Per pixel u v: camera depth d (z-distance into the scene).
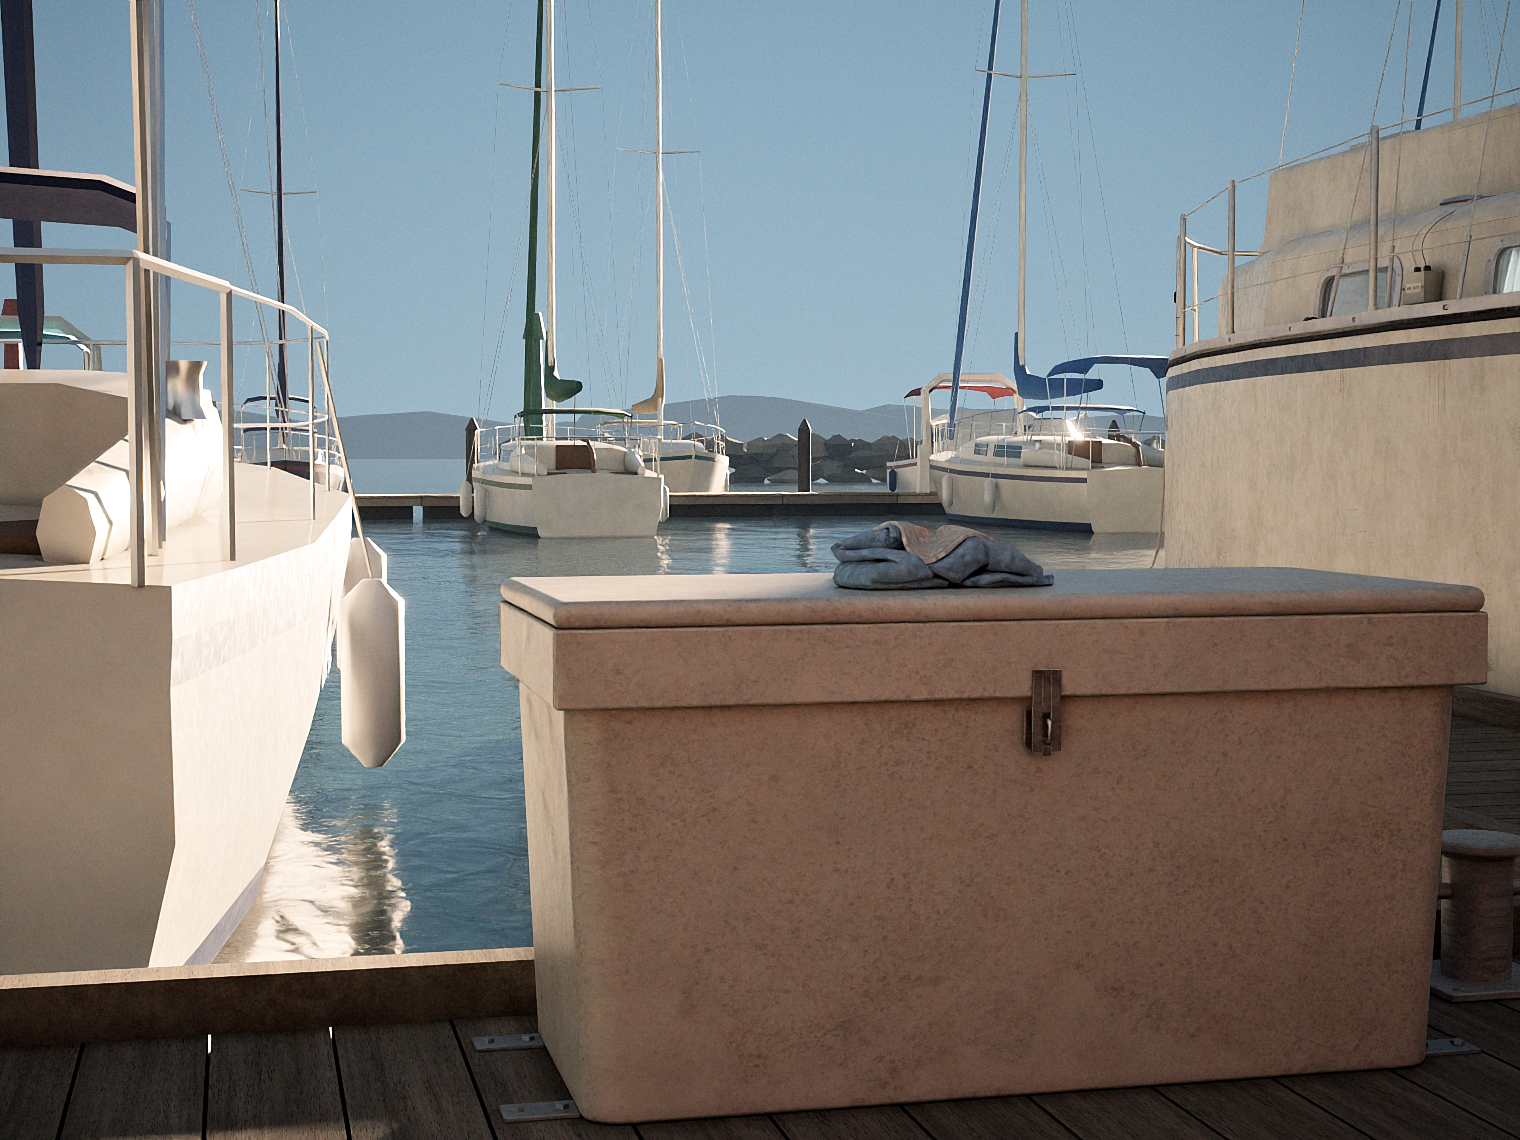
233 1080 2.438
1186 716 2.374
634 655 2.211
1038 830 2.346
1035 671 2.310
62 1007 2.590
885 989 2.322
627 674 2.211
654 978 2.262
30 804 3.979
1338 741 2.420
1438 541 6.270
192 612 4.180
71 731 3.989
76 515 4.427
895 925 2.318
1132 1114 2.308
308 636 5.525
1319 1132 2.246
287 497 7.847
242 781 4.668
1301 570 2.783
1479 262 6.815
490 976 2.708
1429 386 6.307
